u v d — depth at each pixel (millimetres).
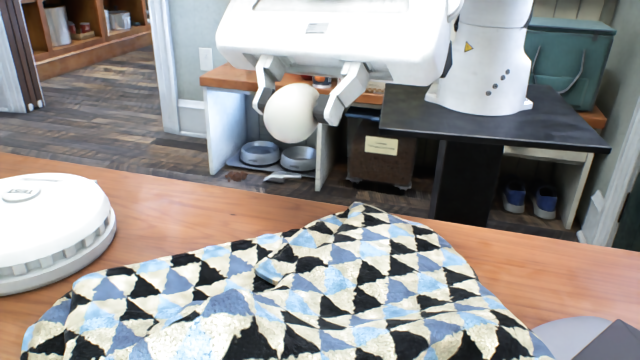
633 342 287
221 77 1965
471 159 864
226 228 408
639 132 1433
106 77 3602
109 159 2312
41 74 3455
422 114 803
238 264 349
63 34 3672
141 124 2745
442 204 913
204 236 396
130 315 290
